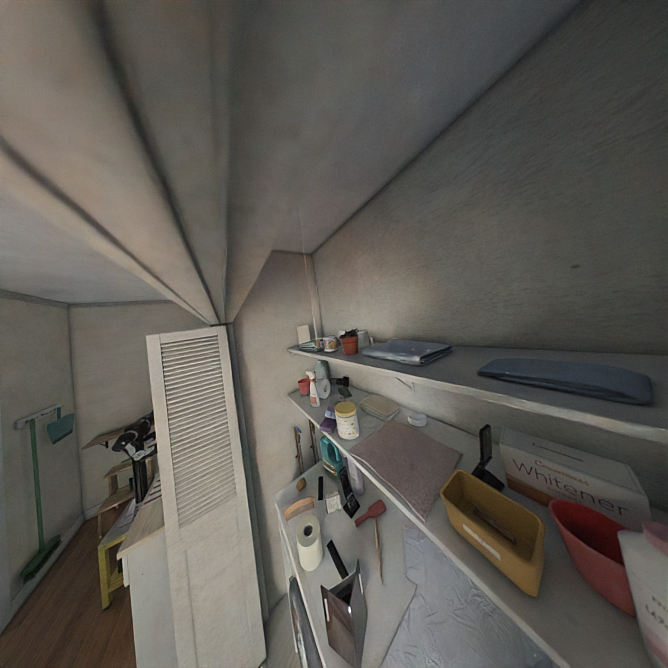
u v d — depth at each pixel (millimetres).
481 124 553
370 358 687
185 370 909
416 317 805
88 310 2059
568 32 410
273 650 940
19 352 1465
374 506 829
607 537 314
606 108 381
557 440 488
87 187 81
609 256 396
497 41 435
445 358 547
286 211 120
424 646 478
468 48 439
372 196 943
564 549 340
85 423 1940
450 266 667
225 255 131
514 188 507
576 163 419
